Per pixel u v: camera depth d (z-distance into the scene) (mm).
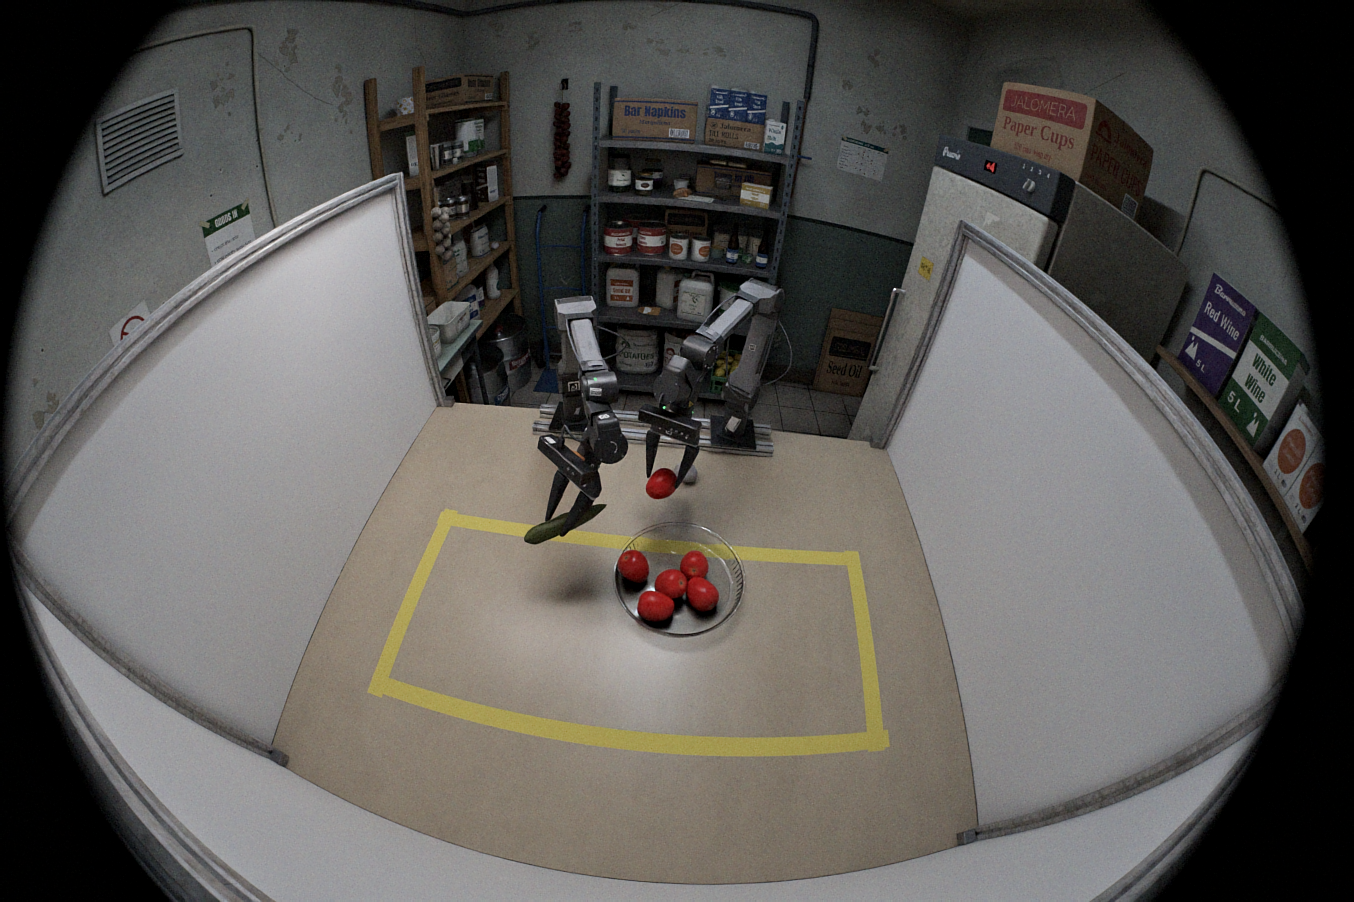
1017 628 629
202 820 95
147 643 304
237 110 636
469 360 2434
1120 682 348
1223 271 418
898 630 881
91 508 229
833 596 948
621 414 1317
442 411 1331
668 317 2512
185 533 424
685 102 1697
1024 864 207
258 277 538
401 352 1097
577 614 889
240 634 531
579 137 2157
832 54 1672
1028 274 627
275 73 703
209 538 480
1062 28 687
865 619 904
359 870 185
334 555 859
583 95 1979
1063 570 540
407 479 1115
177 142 467
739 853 553
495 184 2192
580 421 1268
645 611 854
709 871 529
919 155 1976
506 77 1837
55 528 157
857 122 1926
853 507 1147
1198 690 199
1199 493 273
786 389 3097
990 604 730
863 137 1981
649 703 762
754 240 2324
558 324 919
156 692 284
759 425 1321
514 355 2728
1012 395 731
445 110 1427
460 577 922
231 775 231
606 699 762
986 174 803
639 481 1173
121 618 261
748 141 1853
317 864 151
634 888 439
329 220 691
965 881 236
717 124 1818
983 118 1481
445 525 1020
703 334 888
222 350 487
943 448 999
